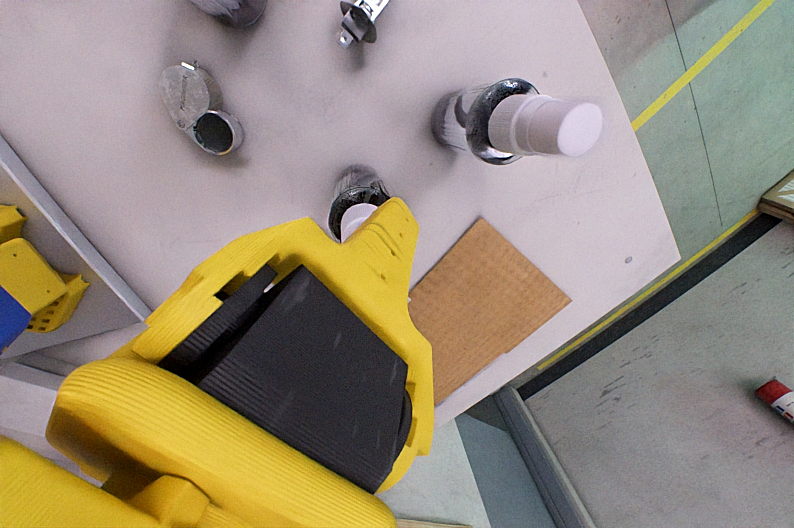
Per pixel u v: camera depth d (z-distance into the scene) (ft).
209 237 0.642
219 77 0.483
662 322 5.171
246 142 0.547
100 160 0.522
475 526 2.513
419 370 0.179
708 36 3.026
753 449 3.474
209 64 0.470
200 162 0.554
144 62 0.453
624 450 4.590
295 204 0.630
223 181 0.581
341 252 0.167
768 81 3.403
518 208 0.715
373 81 0.522
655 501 3.956
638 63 3.117
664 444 4.242
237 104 0.510
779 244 4.353
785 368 3.623
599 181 0.704
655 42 3.010
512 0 0.479
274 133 0.546
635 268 0.901
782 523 2.926
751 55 3.193
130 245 0.624
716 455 3.729
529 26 0.504
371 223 0.221
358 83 0.520
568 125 0.257
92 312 0.657
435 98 0.552
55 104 0.461
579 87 0.574
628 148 0.665
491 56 0.524
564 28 0.512
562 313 0.969
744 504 3.267
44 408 0.740
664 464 4.112
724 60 3.197
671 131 3.638
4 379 0.662
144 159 0.535
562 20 0.504
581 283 0.901
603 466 4.686
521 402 6.263
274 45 0.470
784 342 3.762
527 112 0.303
